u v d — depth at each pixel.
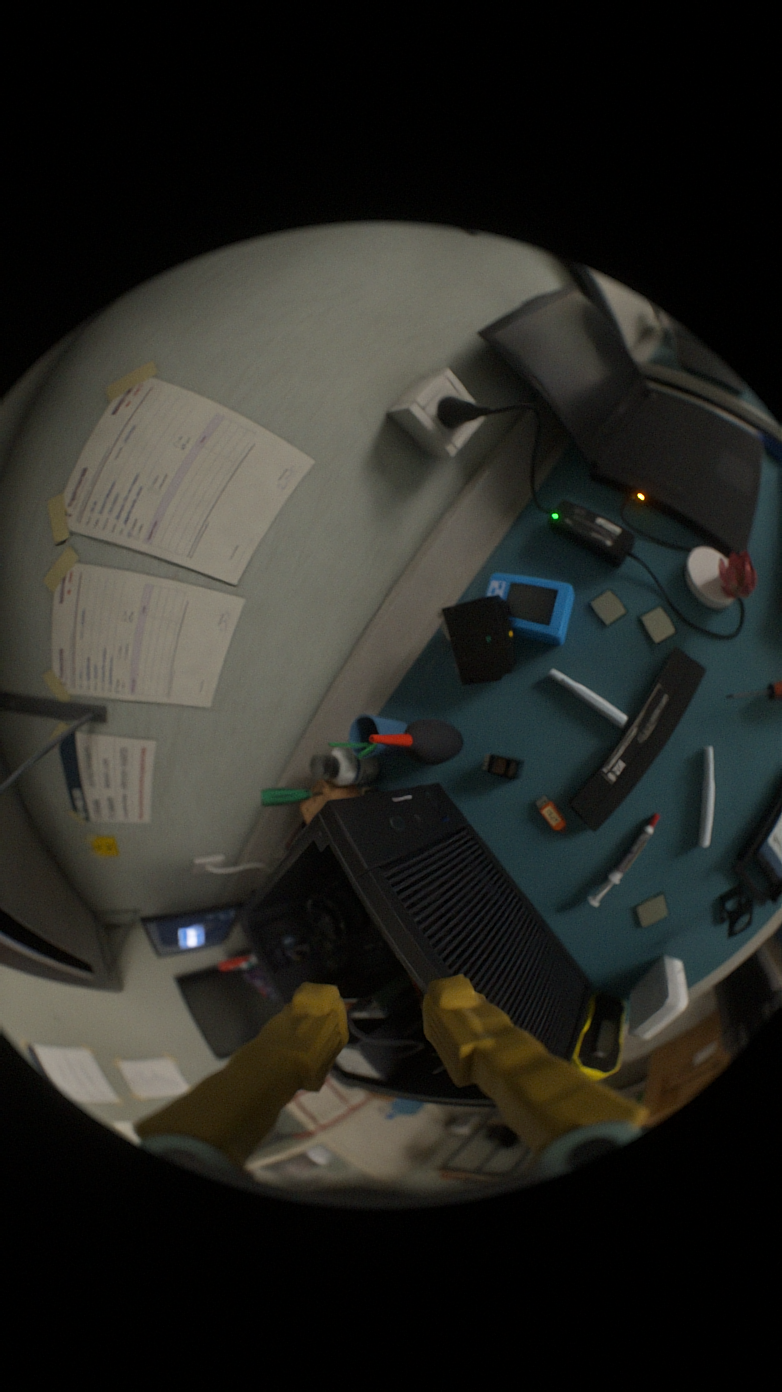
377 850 0.217
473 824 0.330
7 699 0.120
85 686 0.197
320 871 0.394
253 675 0.334
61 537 0.100
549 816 0.262
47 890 0.183
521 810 0.292
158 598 0.205
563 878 0.244
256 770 0.455
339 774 0.396
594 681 0.250
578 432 0.172
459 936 0.184
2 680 0.109
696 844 0.145
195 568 0.210
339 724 0.458
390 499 0.265
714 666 0.149
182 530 0.178
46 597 0.119
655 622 0.197
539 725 0.290
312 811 0.449
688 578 0.158
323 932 0.387
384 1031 0.232
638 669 0.215
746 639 0.114
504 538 0.327
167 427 0.101
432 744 0.294
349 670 0.393
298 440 0.173
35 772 0.183
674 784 0.177
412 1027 0.234
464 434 0.199
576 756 0.258
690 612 0.167
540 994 0.154
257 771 0.458
